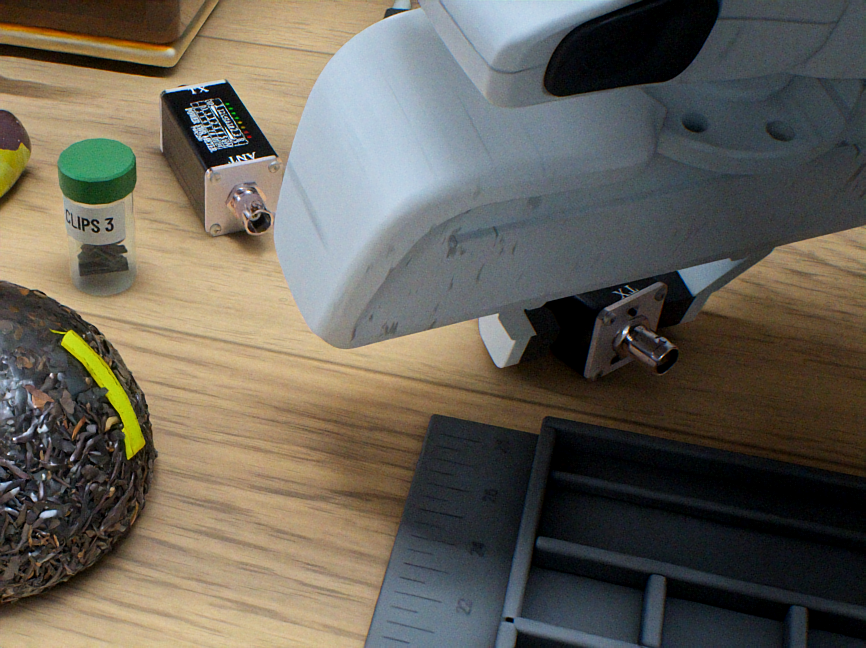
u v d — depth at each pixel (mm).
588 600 355
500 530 373
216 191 468
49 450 348
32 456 346
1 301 364
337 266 335
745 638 344
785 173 353
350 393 420
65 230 486
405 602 357
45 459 348
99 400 362
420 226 313
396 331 363
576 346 415
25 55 577
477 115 311
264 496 390
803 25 267
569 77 270
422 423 409
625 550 367
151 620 360
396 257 323
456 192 305
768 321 435
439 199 306
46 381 352
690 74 278
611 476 386
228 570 371
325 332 353
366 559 372
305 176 343
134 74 562
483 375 423
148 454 380
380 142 316
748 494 379
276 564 372
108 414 361
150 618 361
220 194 469
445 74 317
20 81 562
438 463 393
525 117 311
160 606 364
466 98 313
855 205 377
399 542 372
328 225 336
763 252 401
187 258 472
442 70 317
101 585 370
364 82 322
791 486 377
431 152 308
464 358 429
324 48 571
